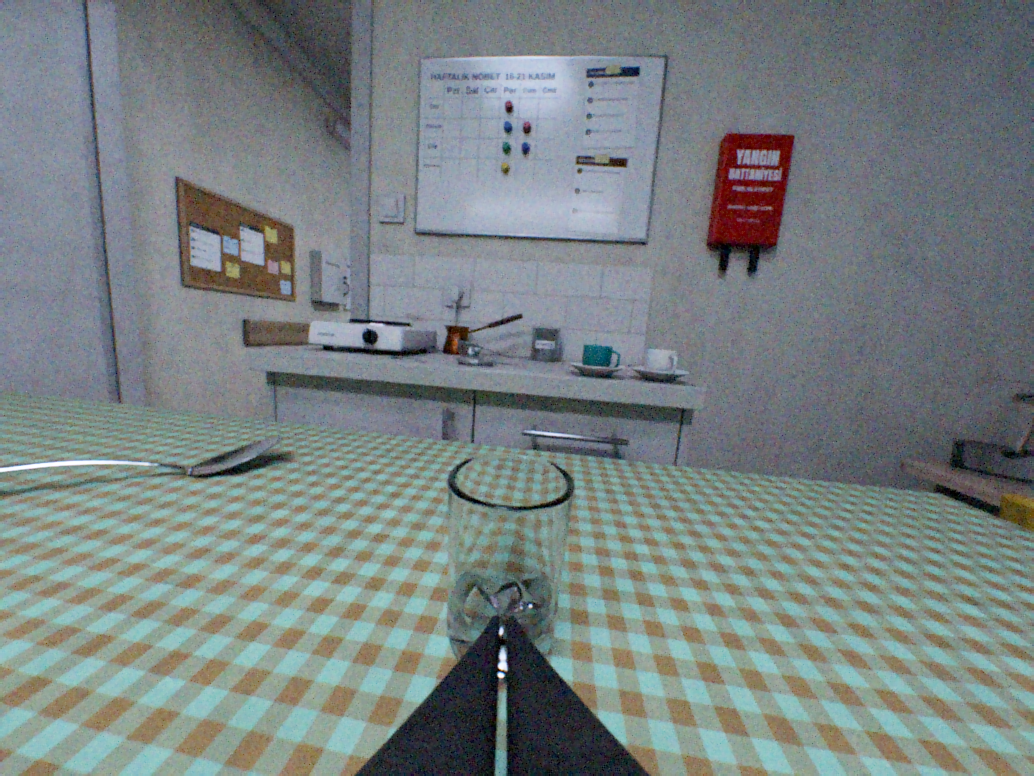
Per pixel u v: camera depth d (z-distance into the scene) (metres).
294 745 0.153
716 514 0.399
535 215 0.978
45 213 1.021
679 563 0.304
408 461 0.493
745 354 0.980
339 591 0.244
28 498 0.327
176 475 0.398
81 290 1.118
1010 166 0.846
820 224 0.913
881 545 0.355
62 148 1.043
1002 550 0.359
